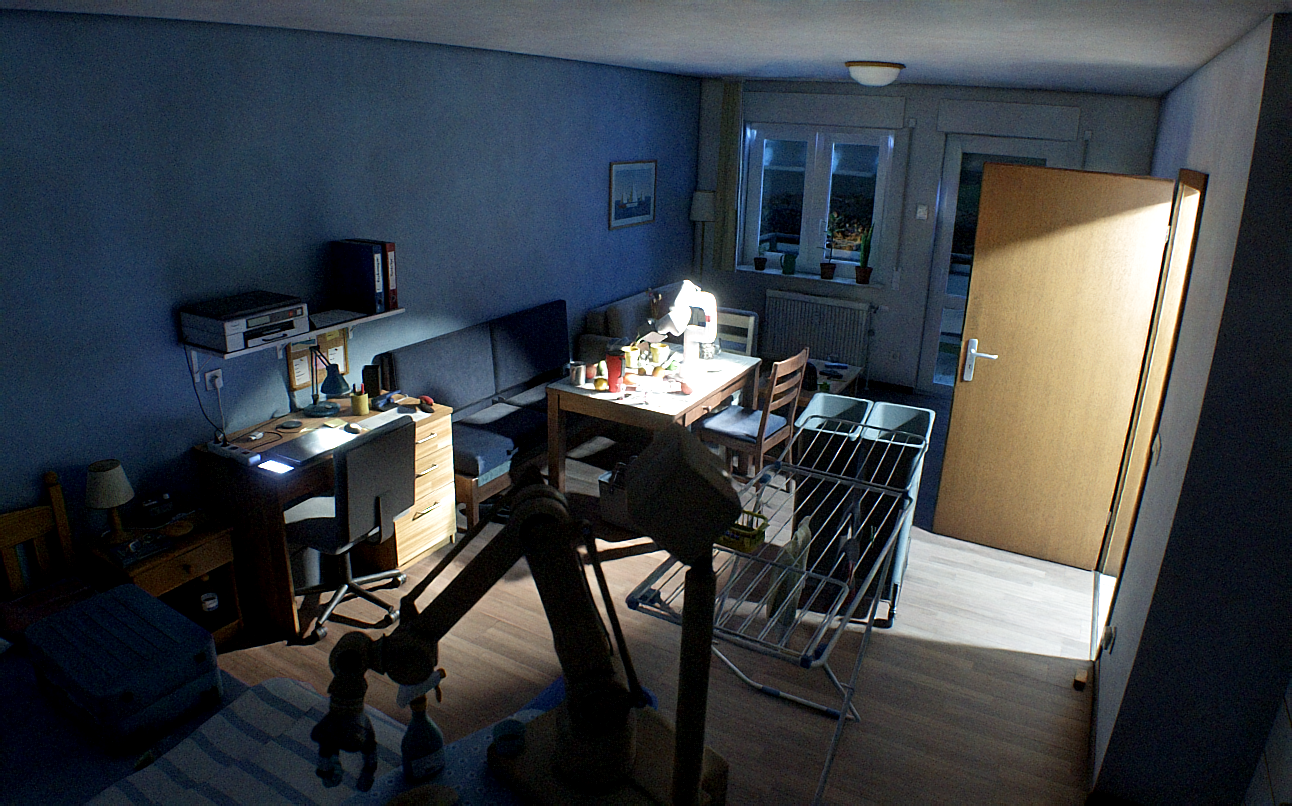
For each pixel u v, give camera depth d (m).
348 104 3.771
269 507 3.177
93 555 2.919
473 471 4.167
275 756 1.992
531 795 1.467
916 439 3.743
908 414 3.735
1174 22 2.148
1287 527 2.077
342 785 1.917
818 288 6.869
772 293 6.940
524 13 2.912
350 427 3.562
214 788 1.873
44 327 2.751
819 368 5.857
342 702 1.346
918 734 2.895
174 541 3.027
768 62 4.865
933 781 2.671
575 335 5.882
